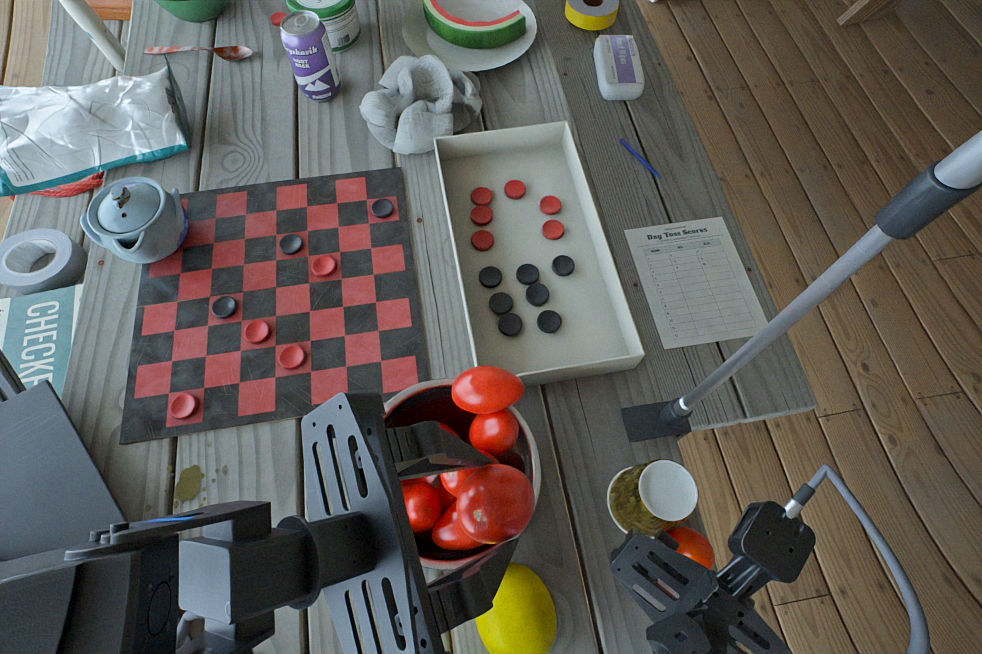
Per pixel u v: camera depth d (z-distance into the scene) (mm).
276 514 575
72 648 164
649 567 437
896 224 265
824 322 1537
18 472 565
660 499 502
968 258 1632
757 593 1218
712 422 945
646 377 651
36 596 162
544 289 691
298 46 745
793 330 1515
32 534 539
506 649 470
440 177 738
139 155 754
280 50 897
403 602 237
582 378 649
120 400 627
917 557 1259
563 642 527
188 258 711
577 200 764
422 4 897
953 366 1474
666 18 2110
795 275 1595
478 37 874
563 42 1377
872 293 1573
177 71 873
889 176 1773
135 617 168
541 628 476
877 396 1432
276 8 946
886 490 1323
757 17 2127
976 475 1347
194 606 216
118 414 620
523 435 544
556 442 619
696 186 1176
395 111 784
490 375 502
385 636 243
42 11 2036
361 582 256
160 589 183
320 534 237
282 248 711
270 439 611
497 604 482
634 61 1276
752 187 1739
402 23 903
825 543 1267
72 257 1026
